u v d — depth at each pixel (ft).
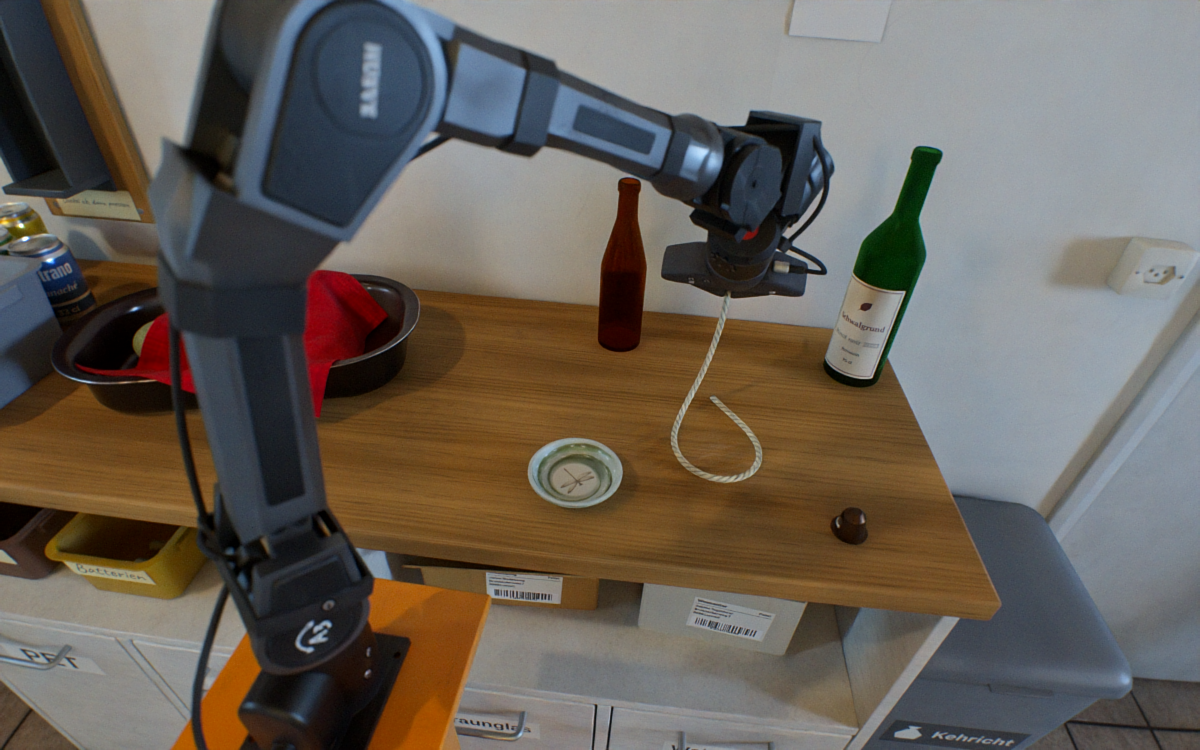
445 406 2.351
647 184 2.655
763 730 2.524
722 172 1.293
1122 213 2.504
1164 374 2.895
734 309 2.987
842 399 2.513
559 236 2.849
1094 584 3.965
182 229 0.698
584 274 2.957
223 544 1.127
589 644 2.694
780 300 2.930
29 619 2.653
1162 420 3.120
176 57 2.524
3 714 3.981
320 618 1.059
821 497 2.062
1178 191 2.424
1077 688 2.626
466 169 2.697
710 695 2.534
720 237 1.571
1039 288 2.748
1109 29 2.120
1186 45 2.114
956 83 2.284
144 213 2.925
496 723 2.749
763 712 2.487
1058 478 3.428
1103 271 2.665
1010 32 2.164
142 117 2.698
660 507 1.993
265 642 1.008
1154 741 4.217
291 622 1.008
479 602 1.583
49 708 3.327
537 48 2.369
